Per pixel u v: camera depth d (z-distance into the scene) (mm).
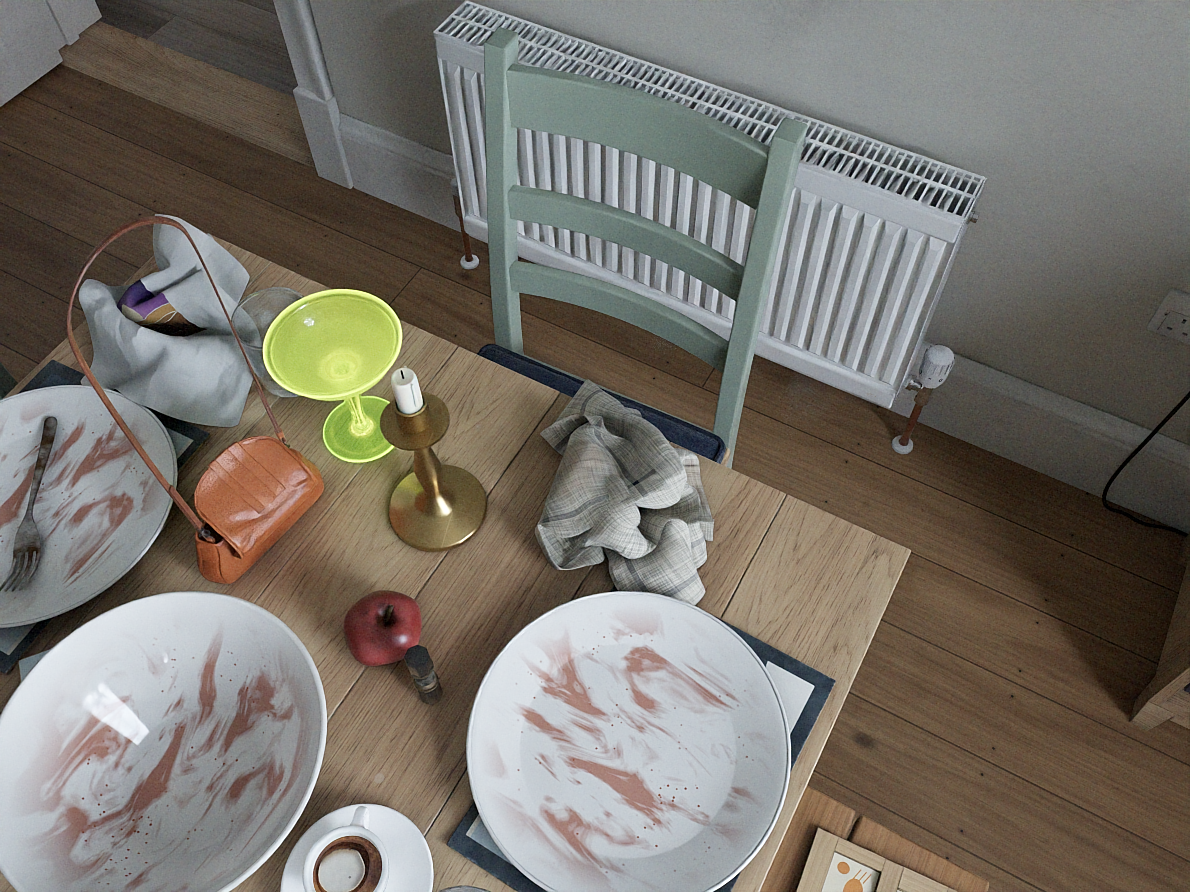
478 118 1812
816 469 1948
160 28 2696
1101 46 1321
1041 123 1440
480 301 2182
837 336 1765
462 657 953
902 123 1550
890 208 1505
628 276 1926
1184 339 1574
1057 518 1885
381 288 2205
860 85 1537
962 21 1387
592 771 884
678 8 1596
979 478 1932
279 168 2407
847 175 1555
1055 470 1913
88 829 842
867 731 1680
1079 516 1886
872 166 1528
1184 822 1597
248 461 947
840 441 1981
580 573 997
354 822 818
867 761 1654
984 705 1700
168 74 2588
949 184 1499
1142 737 1668
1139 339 1628
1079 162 1455
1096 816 1604
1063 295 1637
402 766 900
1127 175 1434
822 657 948
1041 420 1836
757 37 1564
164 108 2526
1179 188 1410
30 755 838
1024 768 1645
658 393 2047
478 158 1887
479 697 902
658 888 821
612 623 947
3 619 950
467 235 2166
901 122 1550
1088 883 1552
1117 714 1689
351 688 940
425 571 1000
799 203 1593
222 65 2611
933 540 1864
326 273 2230
